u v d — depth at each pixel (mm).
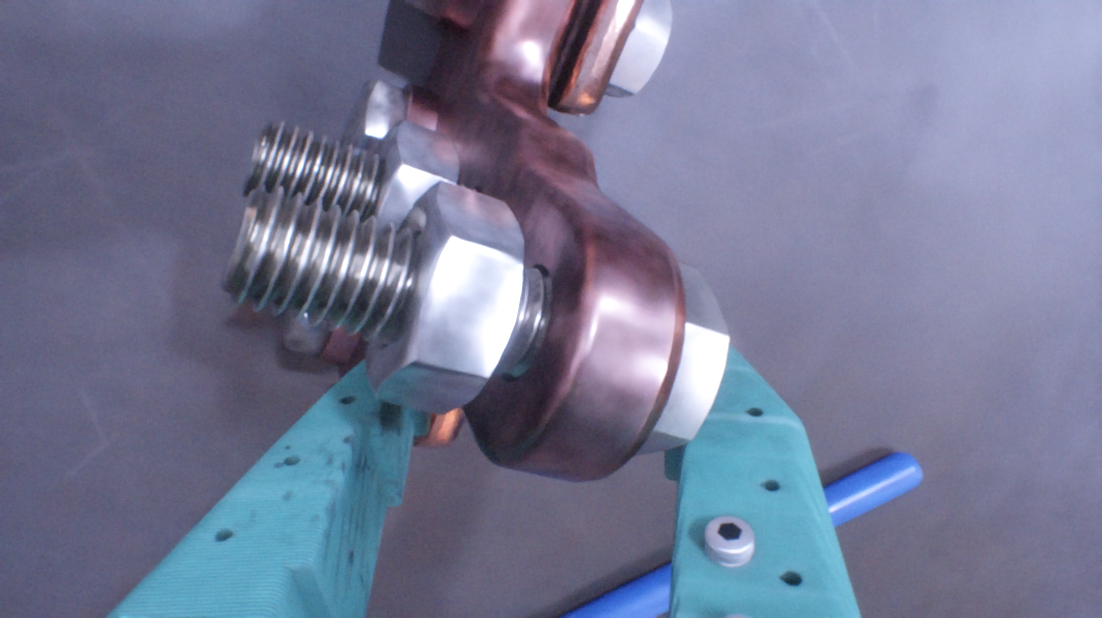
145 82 129
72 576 160
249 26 130
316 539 70
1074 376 221
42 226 133
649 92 154
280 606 65
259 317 150
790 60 159
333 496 74
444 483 176
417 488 175
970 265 194
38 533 154
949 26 166
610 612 196
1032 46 174
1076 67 180
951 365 206
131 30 126
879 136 172
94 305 141
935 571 238
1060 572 257
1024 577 252
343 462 78
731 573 62
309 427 83
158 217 138
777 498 68
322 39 134
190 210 139
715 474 71
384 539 178
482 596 192
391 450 88
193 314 146
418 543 181
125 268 140
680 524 67
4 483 149
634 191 161
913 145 176
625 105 153
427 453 172
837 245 181
